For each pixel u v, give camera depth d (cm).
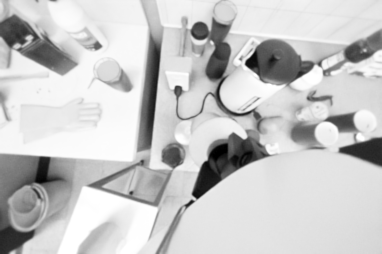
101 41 45.4
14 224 99.4
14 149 44.1
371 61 45.1
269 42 27.4
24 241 114.7
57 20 35.4
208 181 9.3
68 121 44.3
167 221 127.8
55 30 48.9
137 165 113.0
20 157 105.9
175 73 36.3
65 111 44.7
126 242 55.9
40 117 44.1
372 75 50.4
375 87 51.7
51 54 39.3
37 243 121.4
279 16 44.1
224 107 47.0
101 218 56.5
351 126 40.7
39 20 49.1
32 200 113.3
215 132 11.8
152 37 58.4
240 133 12.3
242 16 45.1
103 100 47.0
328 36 50.4
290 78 27.0
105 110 46.7
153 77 65.0
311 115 43.0
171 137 46.6
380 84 51.9
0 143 44.2
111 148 45.4
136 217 57.1
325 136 42.2
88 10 45.9
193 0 41.1
